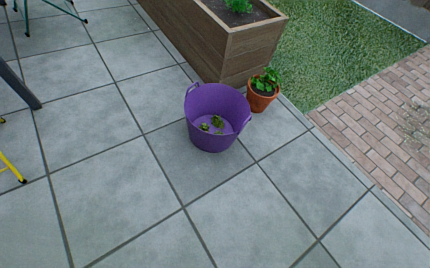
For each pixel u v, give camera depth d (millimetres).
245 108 1173
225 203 1069
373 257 1020
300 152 1318
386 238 1082
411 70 2079
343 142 1414
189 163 1169
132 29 1816
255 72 1537
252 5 1404
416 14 2476
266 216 1061
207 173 1151
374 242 1062
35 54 1483
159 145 1207
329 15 2541
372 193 1224
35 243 867
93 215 955
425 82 1989
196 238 960
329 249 1013
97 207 976
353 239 1056
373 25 2553
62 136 1155
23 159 1055
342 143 1408
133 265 870
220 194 1092
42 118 1200
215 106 1330
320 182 1216
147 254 899
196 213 1022
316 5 2658
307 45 2069
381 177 1295
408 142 1503
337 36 2263
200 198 1066
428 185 1311
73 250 870
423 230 1136
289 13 2400
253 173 1189
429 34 2453
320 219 1092
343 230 1075
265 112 1472
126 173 1087
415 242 1092
